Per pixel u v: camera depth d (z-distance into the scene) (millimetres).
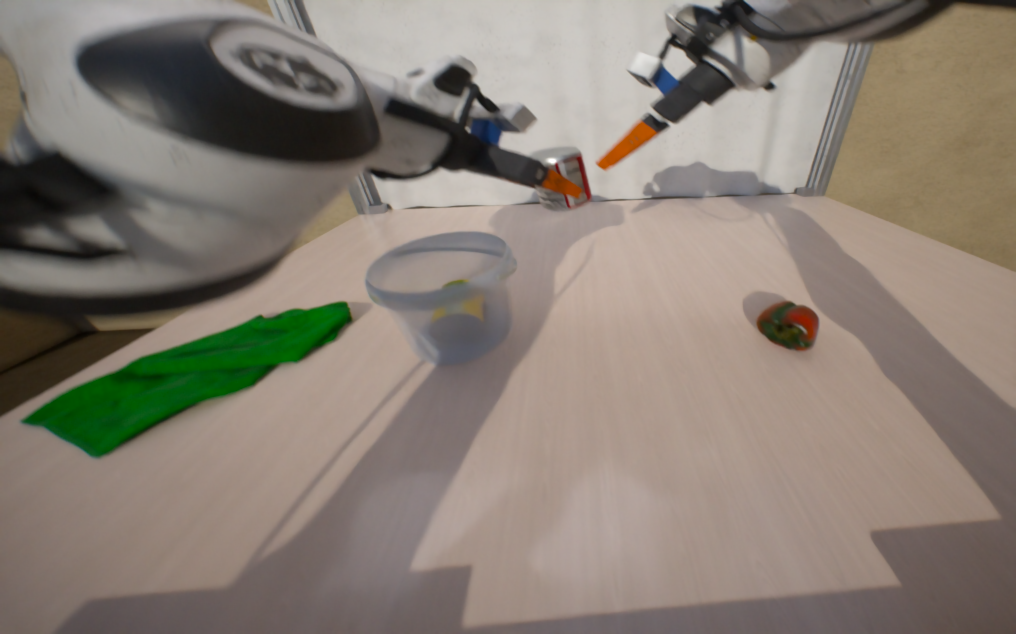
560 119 1030
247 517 299
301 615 241
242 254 150
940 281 633
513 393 417
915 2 146
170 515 302
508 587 252
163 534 288
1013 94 1231
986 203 1459
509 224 967
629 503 302
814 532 279
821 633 228
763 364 452
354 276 703
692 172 1137
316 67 146
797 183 1185
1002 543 270
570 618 237
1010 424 364
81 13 116
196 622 239
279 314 580
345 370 459
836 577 253
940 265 690
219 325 558
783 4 262
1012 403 388
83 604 249
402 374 450
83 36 107
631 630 231
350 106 140
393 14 872
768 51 276
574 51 940
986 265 685
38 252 104
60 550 280
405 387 429
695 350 479
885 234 841
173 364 448
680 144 1091
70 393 412
